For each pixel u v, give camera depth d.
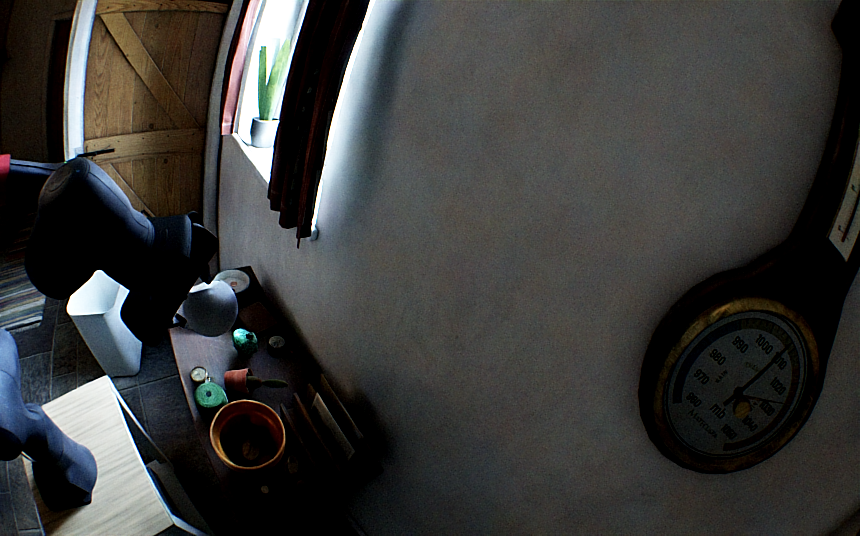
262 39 0.864
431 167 0.403
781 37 0.077
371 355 0.589
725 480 0.173
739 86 0.135
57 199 0.137
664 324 0.214
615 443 0.279
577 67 0.243
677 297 0.223
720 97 0.154
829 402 0.085
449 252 0.409
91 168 0.168
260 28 0.827
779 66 0.094
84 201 0.162
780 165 0.126
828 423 0.079
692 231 0.205
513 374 0.370
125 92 0.799
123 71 0.730
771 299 0.130
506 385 0.380
